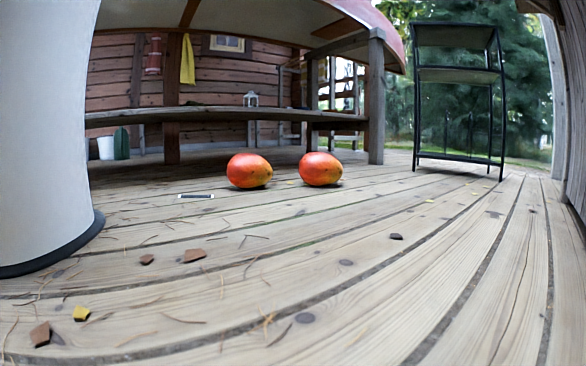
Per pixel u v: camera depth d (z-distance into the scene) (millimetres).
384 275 285
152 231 400
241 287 262
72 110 276
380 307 224
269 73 3264
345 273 294
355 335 187
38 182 208
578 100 320
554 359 76
